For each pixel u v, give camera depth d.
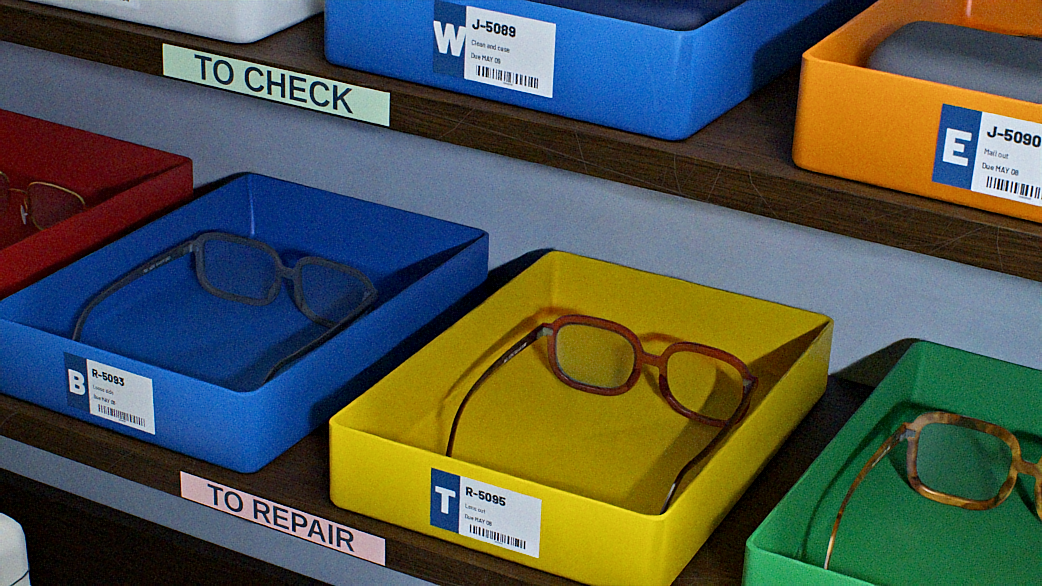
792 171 0.790
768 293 1.155
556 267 1.177
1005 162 0.749
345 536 0.967
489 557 0.944
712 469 0.947
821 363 1.102
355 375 1.072
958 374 1.089
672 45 0.792
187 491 1.005
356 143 1.246
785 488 1.026
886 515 0.999
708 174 0.799
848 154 0.778
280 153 1.276
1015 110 0.740
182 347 1.119
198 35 0.906
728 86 0.841
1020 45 0.820
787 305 1.152
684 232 1.164
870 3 1.005
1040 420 1.076
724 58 0.828
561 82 0.823
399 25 0.850
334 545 0.972
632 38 0.799
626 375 1.127
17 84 1.358
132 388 1.007
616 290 1.166
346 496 0.968
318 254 1.254
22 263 1.136
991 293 1.091
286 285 1.208
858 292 1.128
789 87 0.893
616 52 0.805
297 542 1.407
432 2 0.837
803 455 1.061
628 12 0.846
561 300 1.185
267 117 1.270
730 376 1.135
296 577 1.408
